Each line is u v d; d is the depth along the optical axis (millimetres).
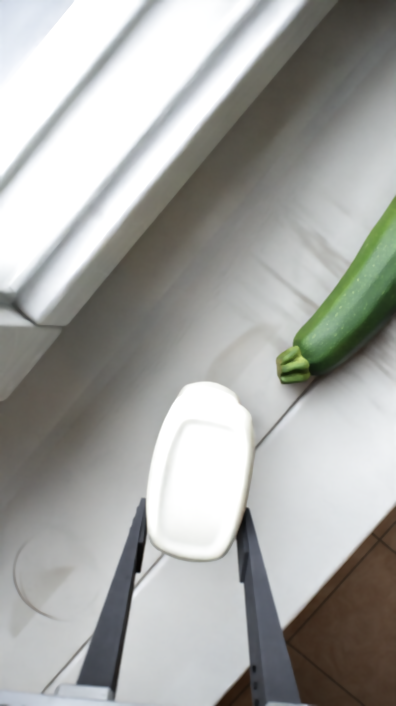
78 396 382
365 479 379
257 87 307
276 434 380
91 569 388
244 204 372
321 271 373
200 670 389
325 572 383
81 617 389
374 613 1331
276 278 374
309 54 366
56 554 388
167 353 379
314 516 382
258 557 230
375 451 378
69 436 383
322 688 1344
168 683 390
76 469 384
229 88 271
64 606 389
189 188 373
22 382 382
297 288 374
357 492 380
